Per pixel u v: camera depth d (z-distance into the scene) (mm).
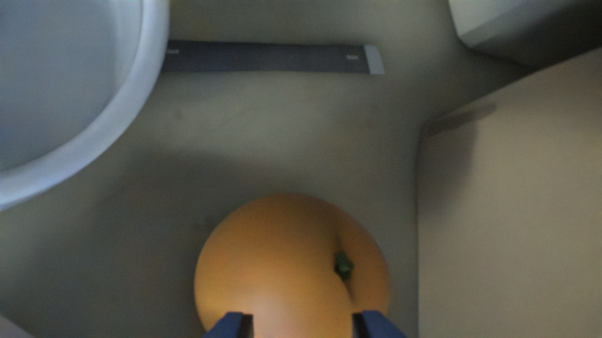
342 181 203
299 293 127
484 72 260
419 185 216
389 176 214
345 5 229
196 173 177
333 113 210
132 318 156
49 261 150
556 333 153
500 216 180
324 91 211
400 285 202
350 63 212
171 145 176
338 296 129
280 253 131
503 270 174
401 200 214
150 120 175
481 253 183
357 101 217
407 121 227
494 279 175
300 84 207
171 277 164
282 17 212
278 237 134
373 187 209
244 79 196
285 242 132
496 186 184
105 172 164
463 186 195
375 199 208
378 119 220
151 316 158
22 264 147
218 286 136
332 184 201
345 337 131
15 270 145
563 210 161
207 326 142
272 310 128
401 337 87
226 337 90
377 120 220
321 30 219
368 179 209
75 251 154
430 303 196
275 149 194
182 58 179
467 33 251
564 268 157
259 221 139
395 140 221
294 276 128
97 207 160
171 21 189
